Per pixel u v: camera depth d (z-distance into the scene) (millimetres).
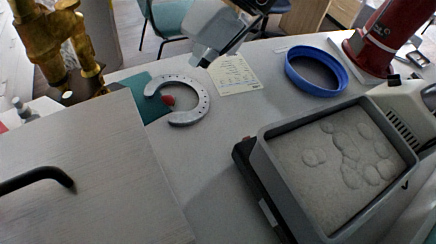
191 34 307
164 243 149
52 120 180
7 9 980
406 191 431
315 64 602
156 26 1349
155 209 161
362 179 306
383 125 368
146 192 167
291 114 482
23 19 164
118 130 190
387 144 357
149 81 456
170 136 396
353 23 1984
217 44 380
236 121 442
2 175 140
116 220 150
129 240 145
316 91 512
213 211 339
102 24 1268
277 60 580
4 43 925
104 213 150
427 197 361
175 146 387
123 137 188
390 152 348
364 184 301
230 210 345
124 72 459
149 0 1104
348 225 251
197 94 454
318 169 300
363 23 1920
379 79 619
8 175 142
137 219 154
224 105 459
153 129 397
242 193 365
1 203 129
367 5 1786
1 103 818
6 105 868
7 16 980
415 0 442
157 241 149
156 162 182
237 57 553
